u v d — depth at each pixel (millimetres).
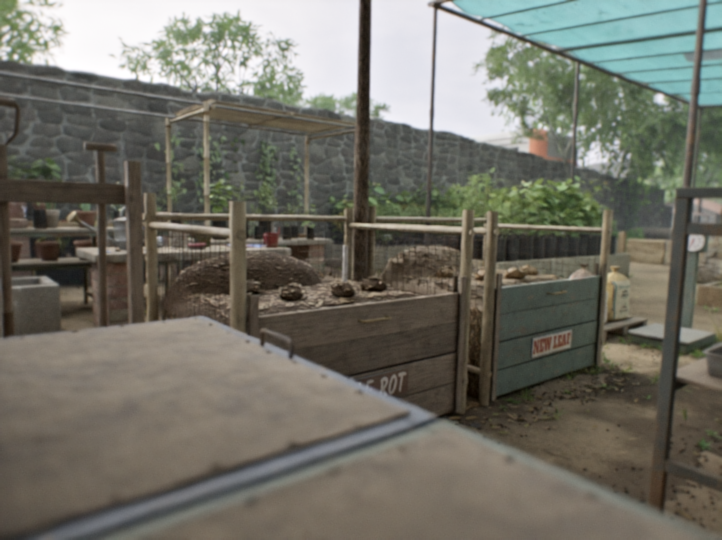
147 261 2368
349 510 504
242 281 1675
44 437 648
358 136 3060
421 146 10133
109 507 505
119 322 3474
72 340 1120
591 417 2464
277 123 5887
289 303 2130
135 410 744
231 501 522
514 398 2652
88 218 4342
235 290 1670
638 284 7456
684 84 9453
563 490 551
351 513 499
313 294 2422
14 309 3049
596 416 2475
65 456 603
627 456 2068
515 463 607
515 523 490
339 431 685
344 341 1982
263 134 8009
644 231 15213
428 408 2323
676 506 1702
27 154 6129
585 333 3142
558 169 13233
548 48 7665
